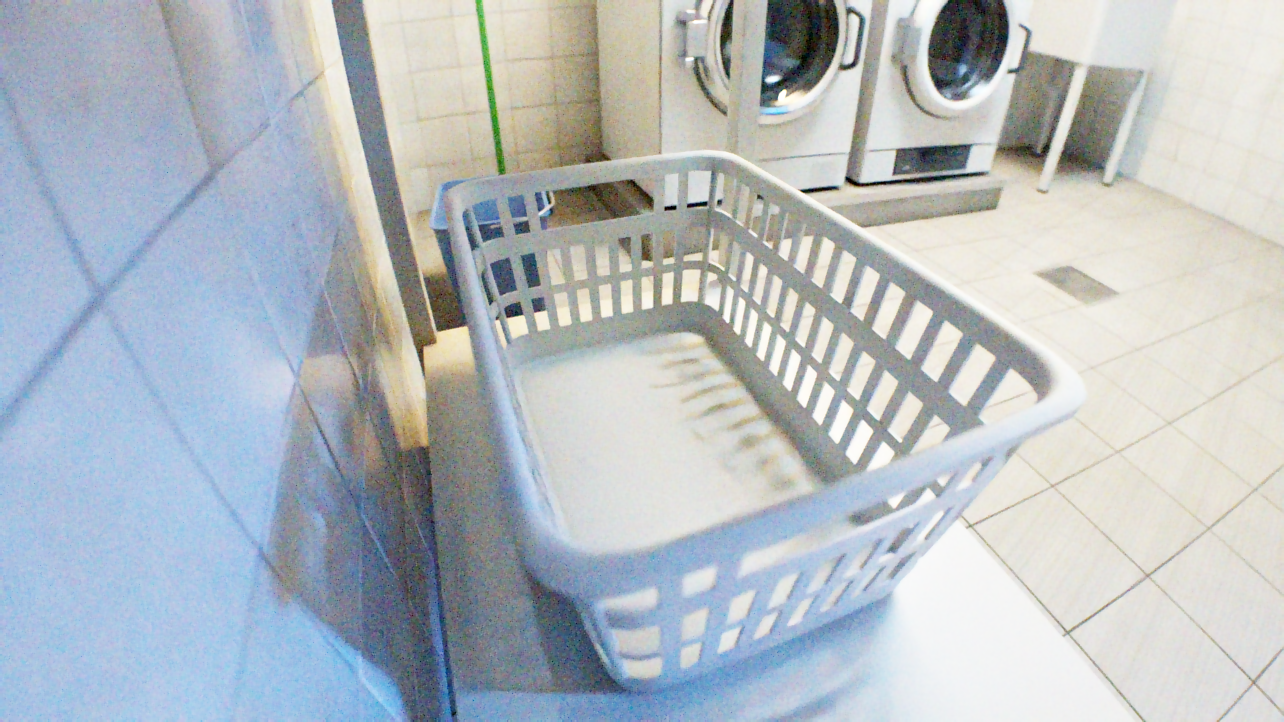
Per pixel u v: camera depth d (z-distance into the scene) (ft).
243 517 0.825
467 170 6.096
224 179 0.991
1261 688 1.740
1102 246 5.380
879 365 1.673
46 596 0.385
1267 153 5.569
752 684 1.398
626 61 4.922
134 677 0.468
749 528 0.818
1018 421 0.983
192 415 0.736
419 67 5.330
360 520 1.505
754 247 2.253
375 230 2.867
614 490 1.948
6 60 0.414
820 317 1.918
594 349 2.632
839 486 0.876
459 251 1.604
